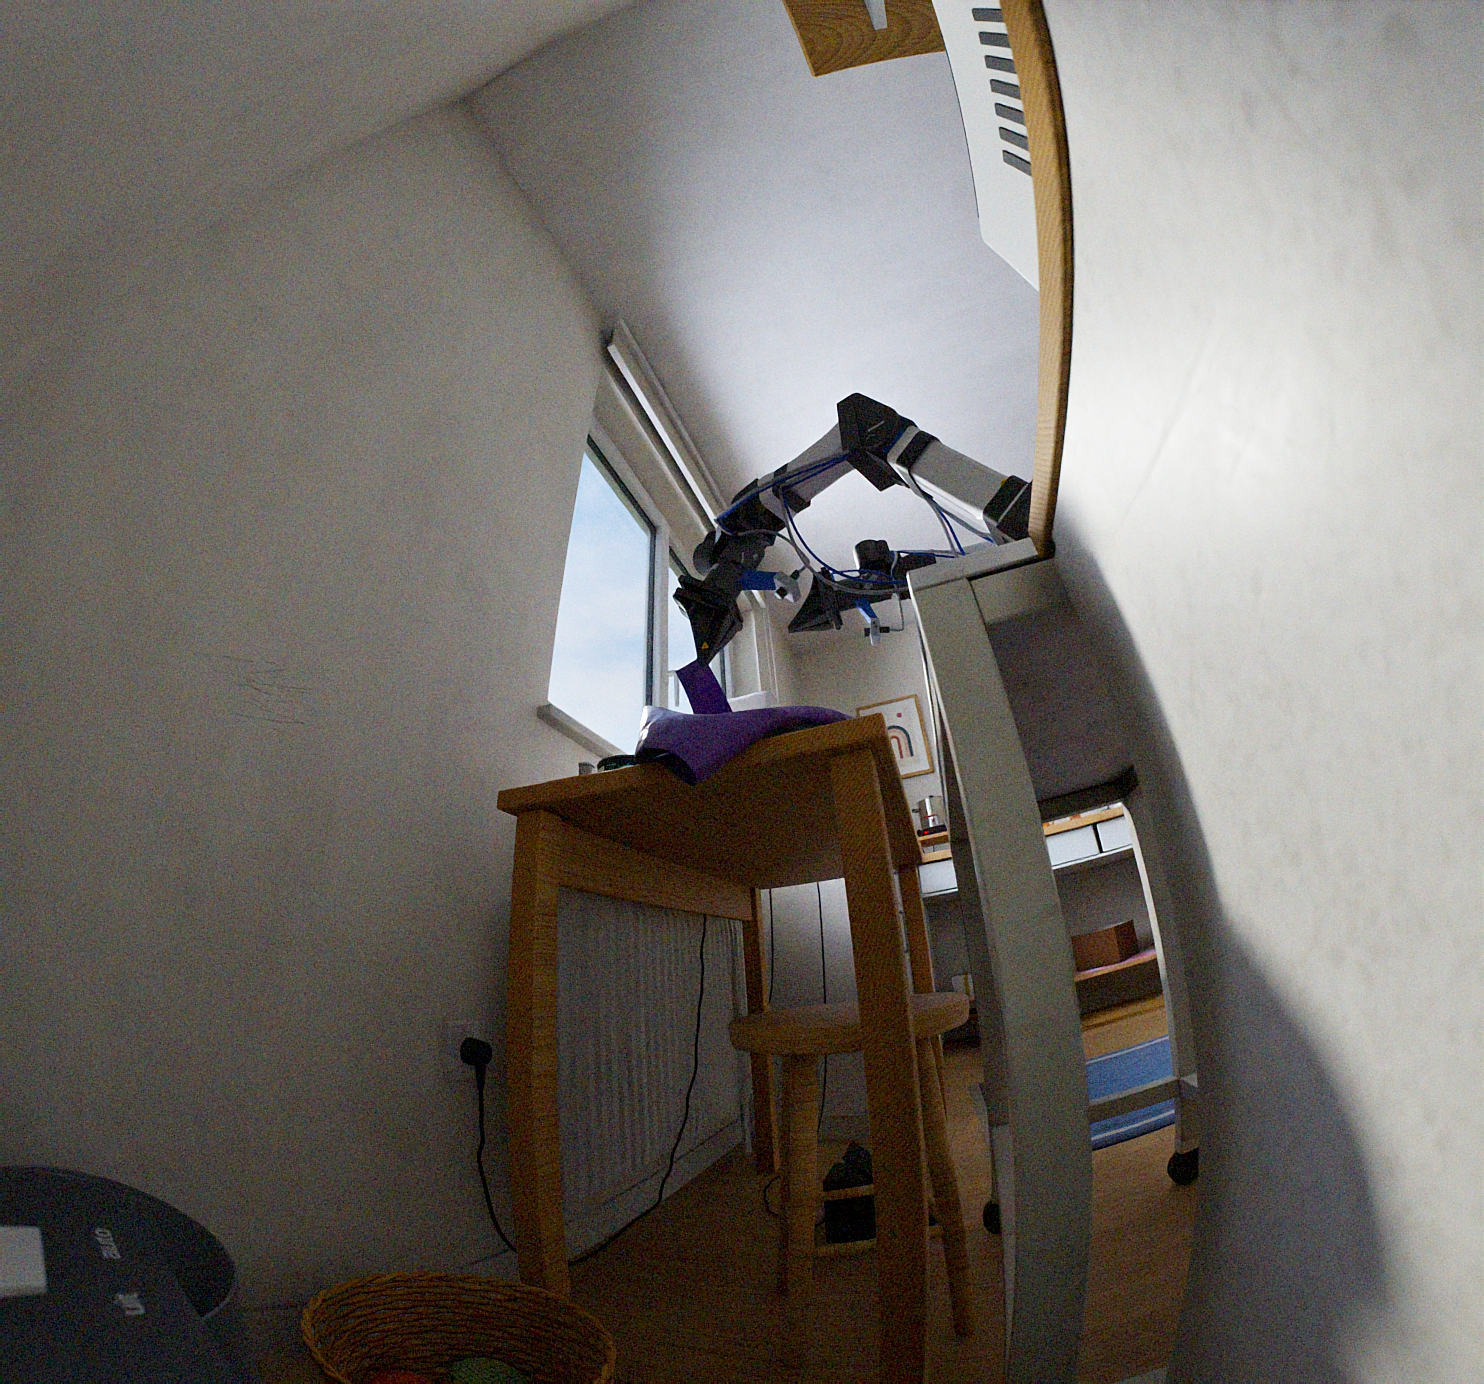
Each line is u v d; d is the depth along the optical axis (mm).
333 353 623
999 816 242
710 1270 558
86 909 224
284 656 514
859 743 524
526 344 1184
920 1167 336
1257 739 107
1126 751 649
